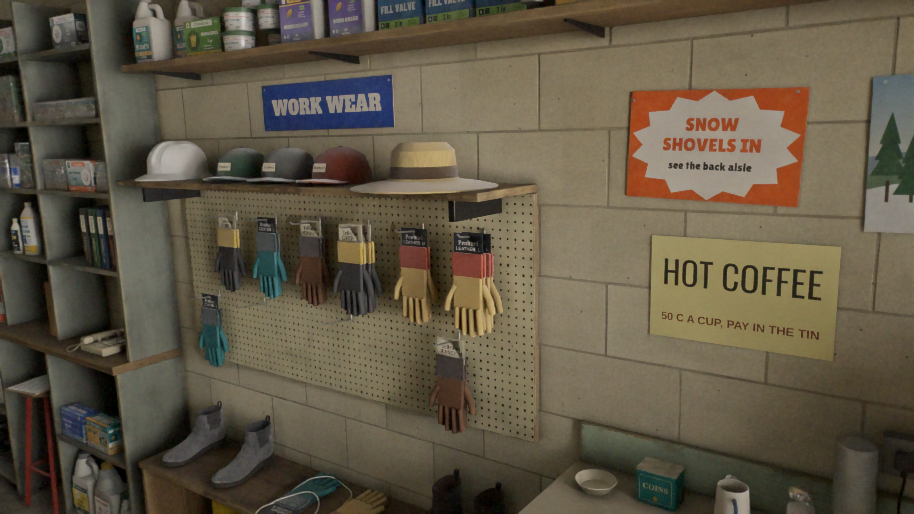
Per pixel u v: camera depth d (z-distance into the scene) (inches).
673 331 69.54
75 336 129.98
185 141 103.95
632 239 70.58
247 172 92.96
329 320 97.42
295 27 84.60
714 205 65.36
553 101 73.16
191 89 108.44
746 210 63.79
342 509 92.23
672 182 67.15
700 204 66.09
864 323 59.78
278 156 87.47
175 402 121.56
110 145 108.56
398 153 71.98
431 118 82.69
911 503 59.44
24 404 143.08
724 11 61.02
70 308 128.81
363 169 83.55
